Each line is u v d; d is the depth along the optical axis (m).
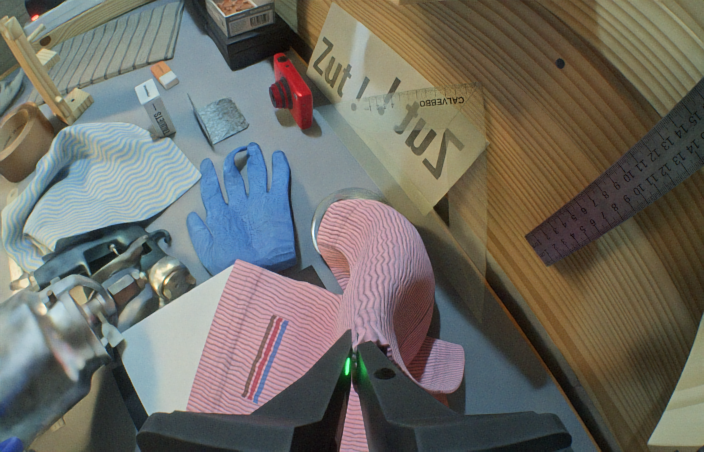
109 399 0.209
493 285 0.379
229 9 0.366
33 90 0.343
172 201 0.302
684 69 0.088
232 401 0.189
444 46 0.239
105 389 0.212
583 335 0.245
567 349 0.271
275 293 0.231
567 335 0.265
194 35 0.433
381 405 0.068
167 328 0.207
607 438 0.276
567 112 0.178
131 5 0.458
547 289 0.268
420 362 0.238
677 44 0.085
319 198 0.328
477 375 0.268
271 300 0.227
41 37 0.358
